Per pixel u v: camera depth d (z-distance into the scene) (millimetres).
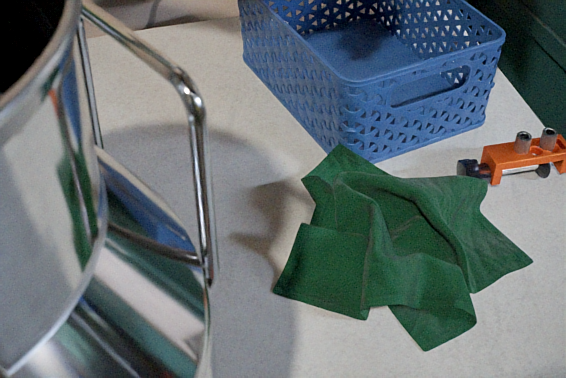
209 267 476
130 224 416
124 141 948
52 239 333
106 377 363
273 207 866
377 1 1106
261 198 876
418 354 726
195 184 439
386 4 1090
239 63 1062
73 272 356
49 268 336
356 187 840
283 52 939
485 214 855
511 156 863
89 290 368
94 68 1059
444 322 750
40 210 320
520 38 1220
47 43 419
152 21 1214
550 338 735
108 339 369
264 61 1003
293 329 748
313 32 1103
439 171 905
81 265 363
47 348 345
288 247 824
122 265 392
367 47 1076
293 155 927
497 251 814
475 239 827
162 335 397
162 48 1090
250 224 848
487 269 796
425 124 915
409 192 803
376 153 908
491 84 929
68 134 334
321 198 831
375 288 737
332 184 889
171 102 1002
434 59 856
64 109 327
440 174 902
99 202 388
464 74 984
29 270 323
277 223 848
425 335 740
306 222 849
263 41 984
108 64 1065
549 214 854
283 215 857
